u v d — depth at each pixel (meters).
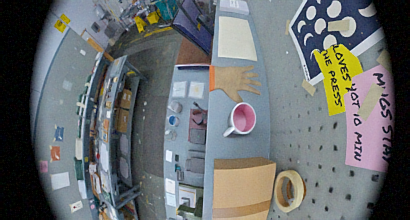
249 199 0.208
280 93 0.297
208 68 0.931
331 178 0.058
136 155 1.636
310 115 0.150
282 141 0.265
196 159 0.712
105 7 1.228
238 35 0.456
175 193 0.734
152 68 2.050
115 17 1.927
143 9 2.107
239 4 0.501
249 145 0.350
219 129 0.366
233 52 0.429
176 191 0.739
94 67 0.686
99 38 1.720
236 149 0.349
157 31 2.361
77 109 0.427
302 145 0.167
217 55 0.431
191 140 0.707
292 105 0.228
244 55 0.424
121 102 1.361
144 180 1.521
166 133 0.803
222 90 0.396
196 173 0.689
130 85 1.724
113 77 1.028
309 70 0.147
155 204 1.402
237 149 0.349
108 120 0.874
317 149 0.114
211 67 0.412
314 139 0.128
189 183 0.760
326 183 0.065
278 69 0.303
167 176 0.771
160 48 2.175
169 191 0.736
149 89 1.937
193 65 0.864
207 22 0.632
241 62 0.422
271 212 0.209
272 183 0.214
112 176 0.767
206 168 0.337
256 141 0.352
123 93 1.399
